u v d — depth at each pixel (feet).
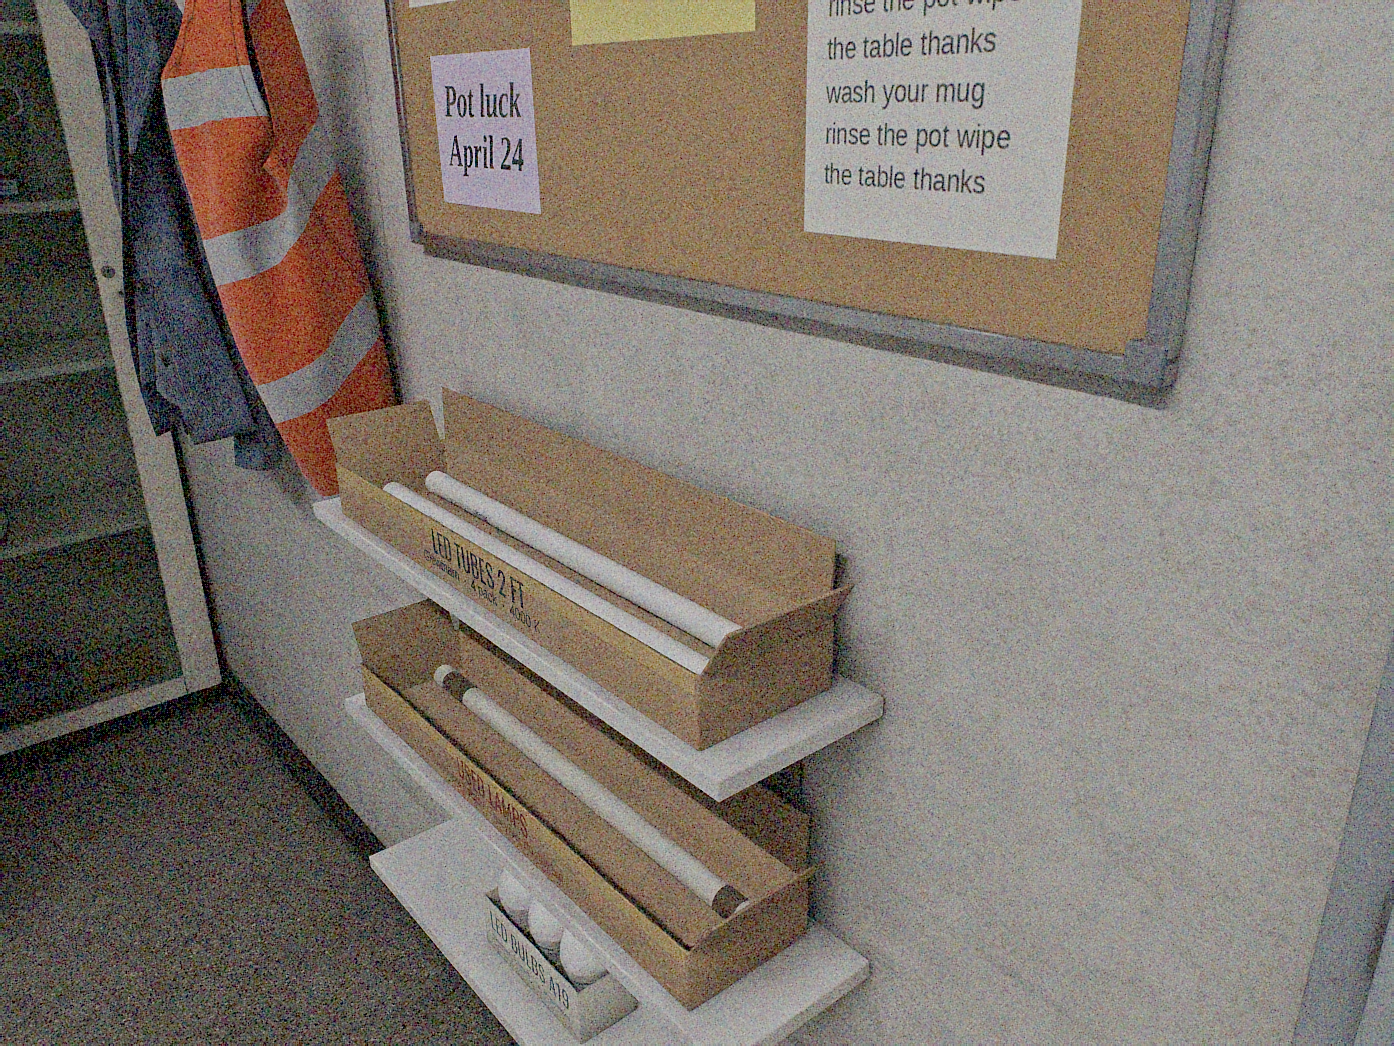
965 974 2.747
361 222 4.449
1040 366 2.136
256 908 6.385
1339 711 1.850
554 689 3.979
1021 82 1.971
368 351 4.336
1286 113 1.683
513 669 4.206
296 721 7.250
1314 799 1.923
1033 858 2.472
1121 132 1.852
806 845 3.021
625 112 2.879
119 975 5.912
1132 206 1.870
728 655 2.417
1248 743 1.994
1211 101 1.738
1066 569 2.207
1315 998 1.553
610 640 2.682
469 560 3.214
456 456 4.102
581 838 3.527
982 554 2.366
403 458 4.065
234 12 3.710
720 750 2.501
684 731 2.522
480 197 3.573
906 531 2.524
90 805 7.352
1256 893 2.057
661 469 3.230
